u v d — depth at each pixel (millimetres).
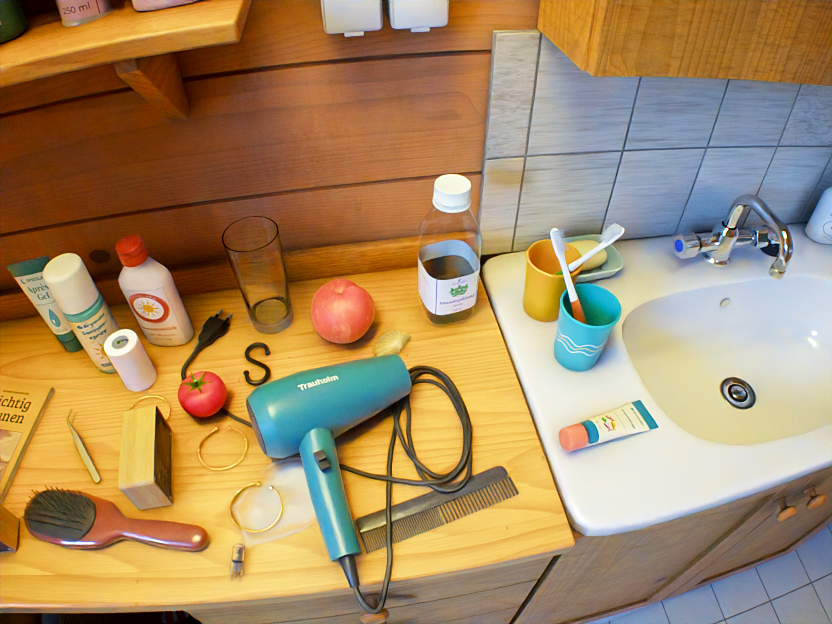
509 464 599
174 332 696
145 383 660
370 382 600
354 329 683
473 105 672
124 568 502
